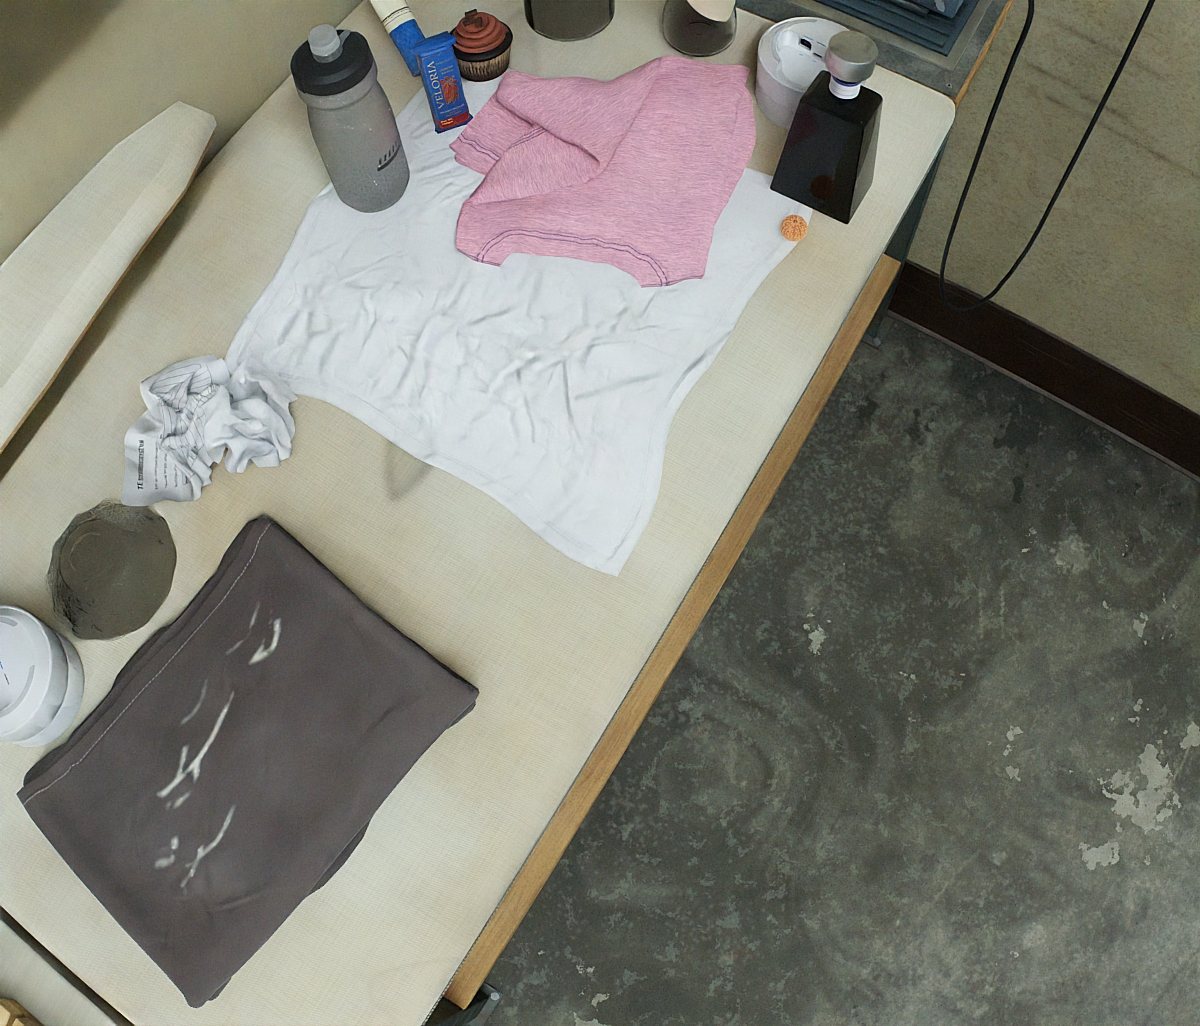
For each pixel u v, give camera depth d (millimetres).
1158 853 1524
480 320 907
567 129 938
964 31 1035
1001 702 1634
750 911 1535
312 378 892
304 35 1046
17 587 834
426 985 712
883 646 1678
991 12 1053
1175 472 1766
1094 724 1611
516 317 907
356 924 728
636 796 1608
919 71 1019
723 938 1522
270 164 986
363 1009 704
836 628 1692
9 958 716
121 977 713
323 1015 703
